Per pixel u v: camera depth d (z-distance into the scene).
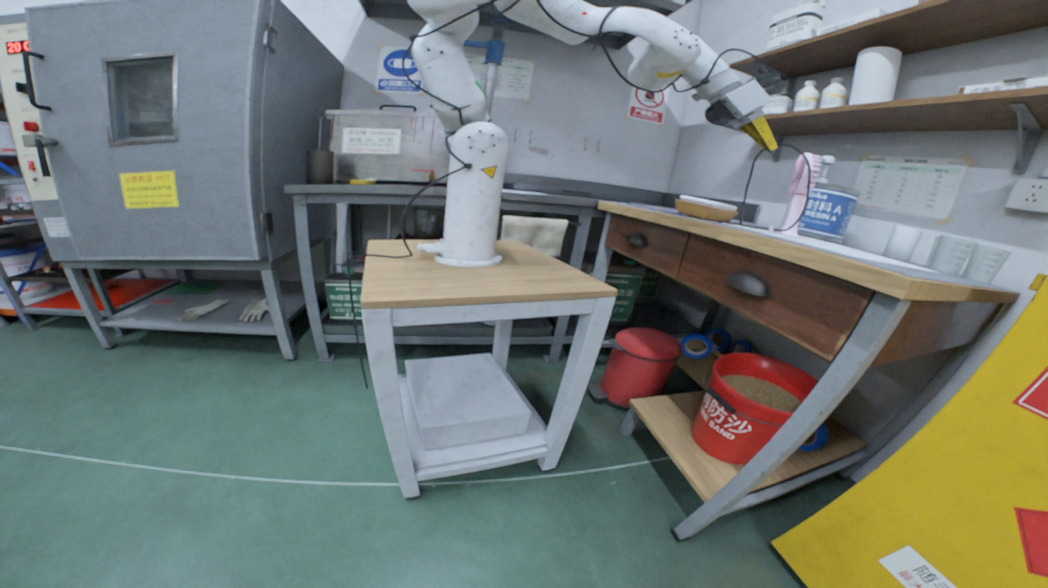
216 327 1.022
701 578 0.473
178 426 0.692
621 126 1.562
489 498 0.681
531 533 0.592
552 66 1.352
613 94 1.468
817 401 0.369
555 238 1.029
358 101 1.279
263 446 0.712
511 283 0.521
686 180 1.618
